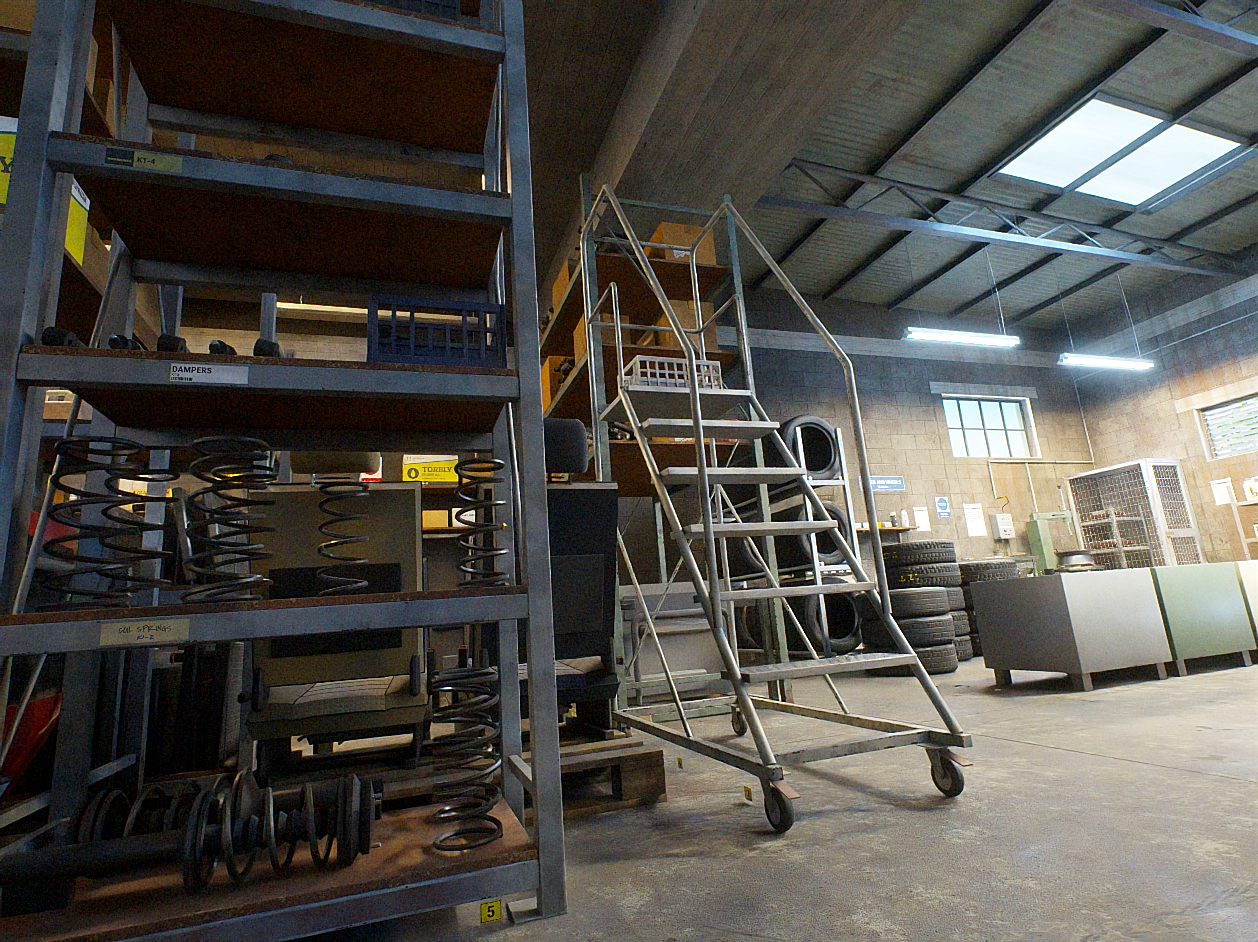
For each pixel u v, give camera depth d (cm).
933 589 463.8
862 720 215.1
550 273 618.5
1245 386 794.6
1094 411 966.5
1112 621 347.4
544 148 465.3
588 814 187.2
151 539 240.1
